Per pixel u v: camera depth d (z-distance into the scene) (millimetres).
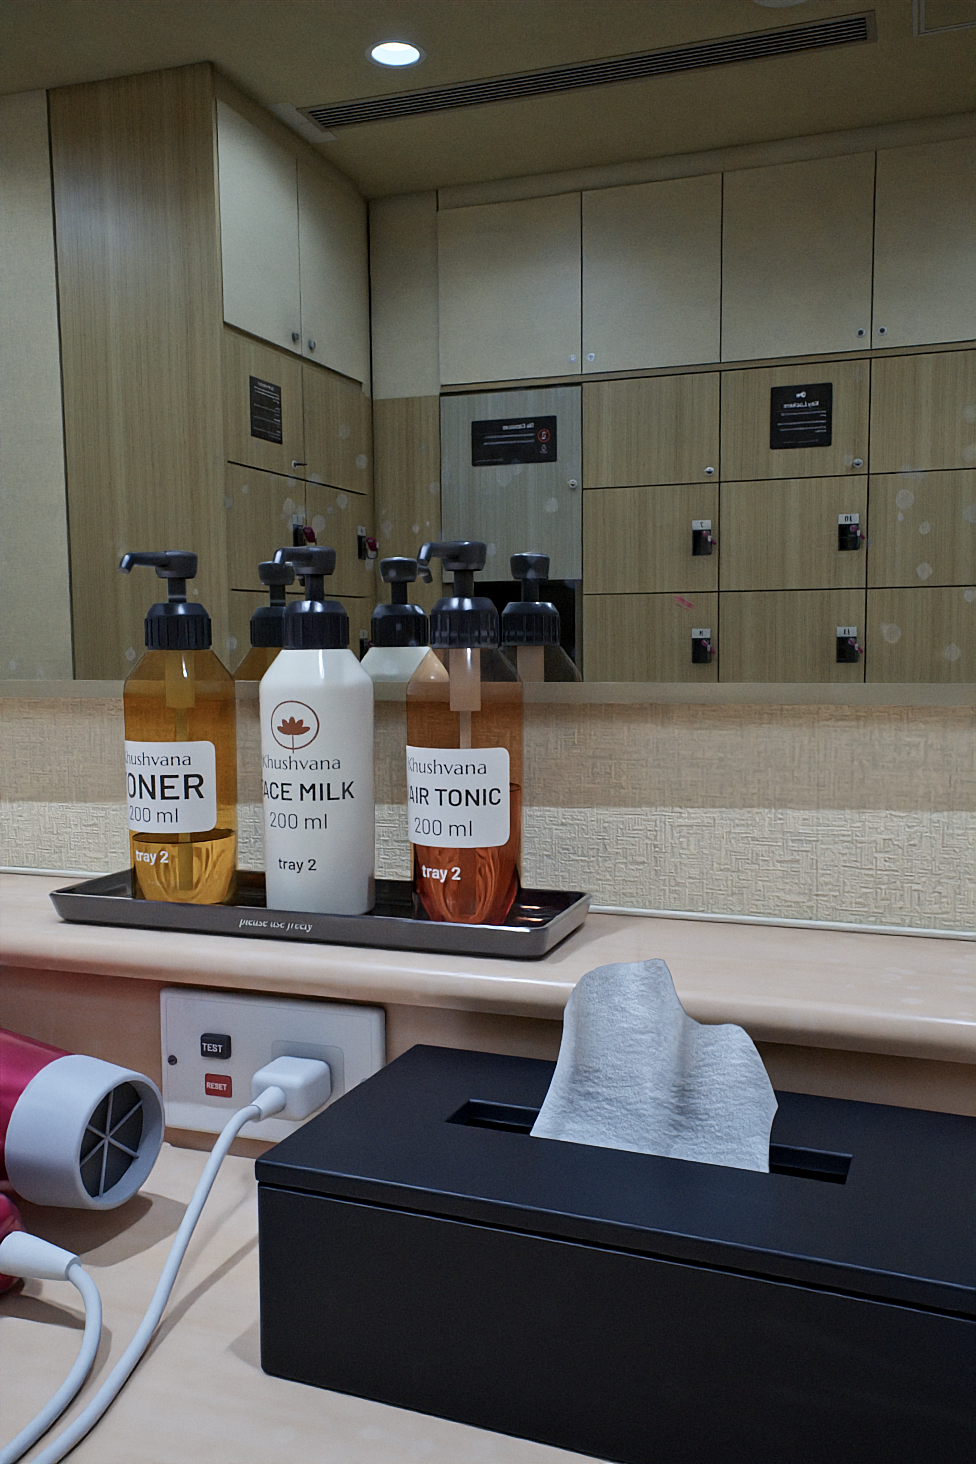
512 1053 555
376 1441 393
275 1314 424
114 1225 537
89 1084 513
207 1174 500
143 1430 400
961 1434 342
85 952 606
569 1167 413
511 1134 441
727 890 627
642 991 437
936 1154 422
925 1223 374
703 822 629
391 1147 431
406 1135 441
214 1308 470
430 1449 388
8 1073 524
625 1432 379
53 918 652
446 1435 395
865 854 603
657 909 640
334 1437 395
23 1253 462
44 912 666
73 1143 497
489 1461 383
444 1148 429
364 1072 574
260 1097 546
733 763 621
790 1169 447
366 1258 409
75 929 626
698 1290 367
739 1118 426
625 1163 416
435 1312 401
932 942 584
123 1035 627
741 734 619
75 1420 397
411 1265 403
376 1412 407
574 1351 383
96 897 627
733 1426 366
